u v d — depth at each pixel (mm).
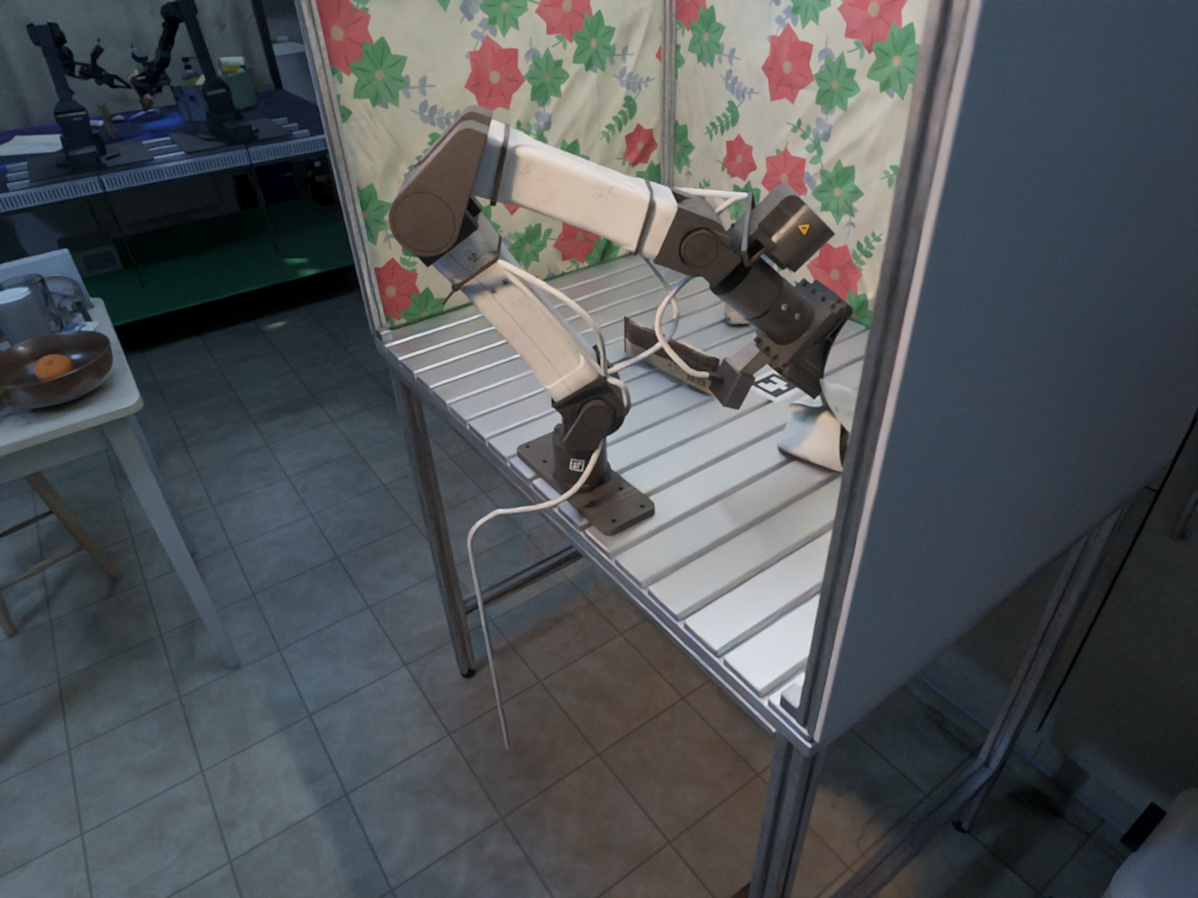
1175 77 441
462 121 677
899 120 1022
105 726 1655
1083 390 594
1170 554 1066
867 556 494
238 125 2705
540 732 1605
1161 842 958
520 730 1610
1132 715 1207
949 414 468
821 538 806
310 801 1496
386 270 1206
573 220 696
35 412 1320
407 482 2336
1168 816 1000
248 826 1458
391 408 2693
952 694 1613
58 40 2572
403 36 1060
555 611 1881
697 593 749
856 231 1146
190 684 1740
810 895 1316
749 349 818
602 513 838
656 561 788
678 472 910
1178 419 823
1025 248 427
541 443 952
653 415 1013
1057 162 403
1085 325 534
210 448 2532
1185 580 1061
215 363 3028
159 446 2555
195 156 2684
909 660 648
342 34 1014
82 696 1723
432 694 1694
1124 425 708
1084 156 418
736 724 1601
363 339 3146
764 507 851
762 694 659
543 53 1192
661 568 779
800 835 756
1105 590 1168
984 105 340
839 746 1549
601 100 1292
